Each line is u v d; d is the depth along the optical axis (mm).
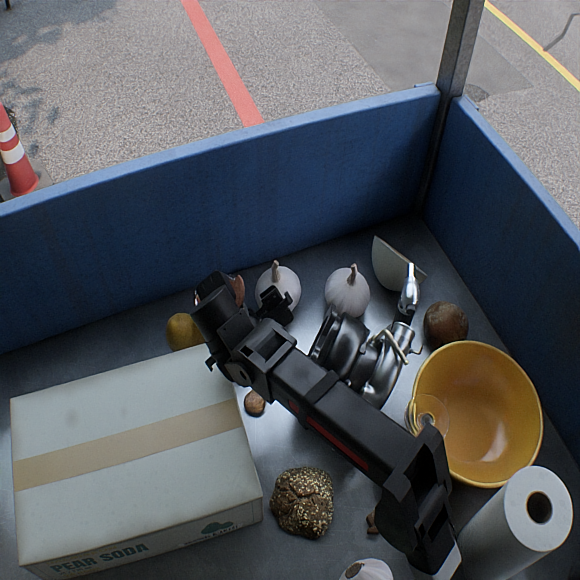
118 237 938
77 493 732
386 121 1028
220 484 756
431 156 1149
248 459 781
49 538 687
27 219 820
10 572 759
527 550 619
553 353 916
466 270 1140
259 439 935
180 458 776
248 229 1073
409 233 1246
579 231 820
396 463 510
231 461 778
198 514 728
